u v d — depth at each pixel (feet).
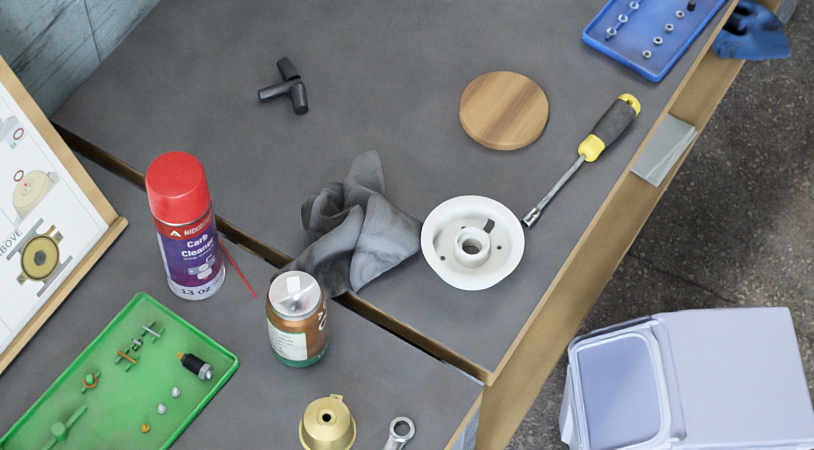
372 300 5.404
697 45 6.087
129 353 5.255
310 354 5.143
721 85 8.668
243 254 5.503
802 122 9.457
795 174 9.234
